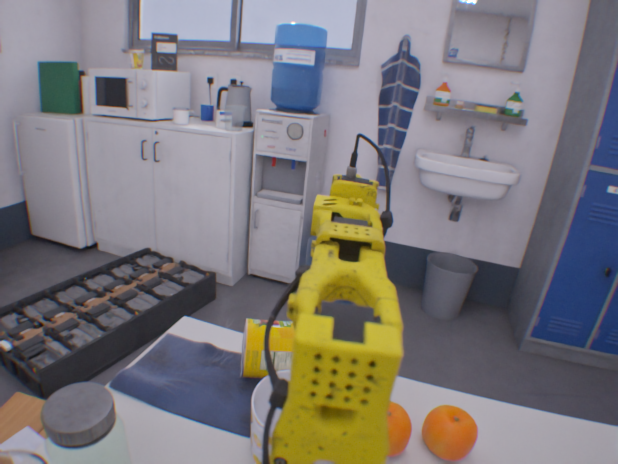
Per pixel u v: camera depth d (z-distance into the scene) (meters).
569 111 1.755
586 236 1.577
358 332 0.193
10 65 2.091
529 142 1.924
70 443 0.275
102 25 2.446
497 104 1.914
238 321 1.900
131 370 0.492
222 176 1.971
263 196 2.116
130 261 2.052
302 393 0.184
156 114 2.056
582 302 1.670
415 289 2.381
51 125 2.101
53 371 1.259
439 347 1.847
